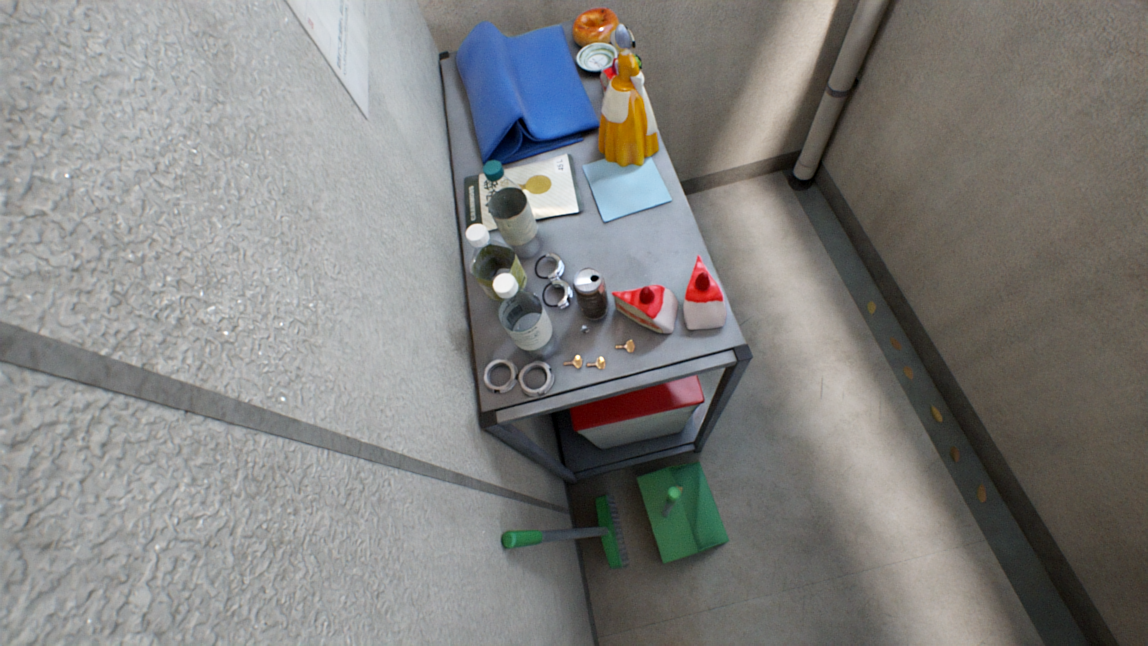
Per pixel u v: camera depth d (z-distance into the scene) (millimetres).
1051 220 1037
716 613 1349
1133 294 916
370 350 476
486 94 980
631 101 836
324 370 391
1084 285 1003
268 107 408
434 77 1109
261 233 357
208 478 260
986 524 1362
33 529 181
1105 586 1132
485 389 776
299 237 404
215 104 343
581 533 1070
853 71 1464
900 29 1316
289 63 462
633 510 1496
